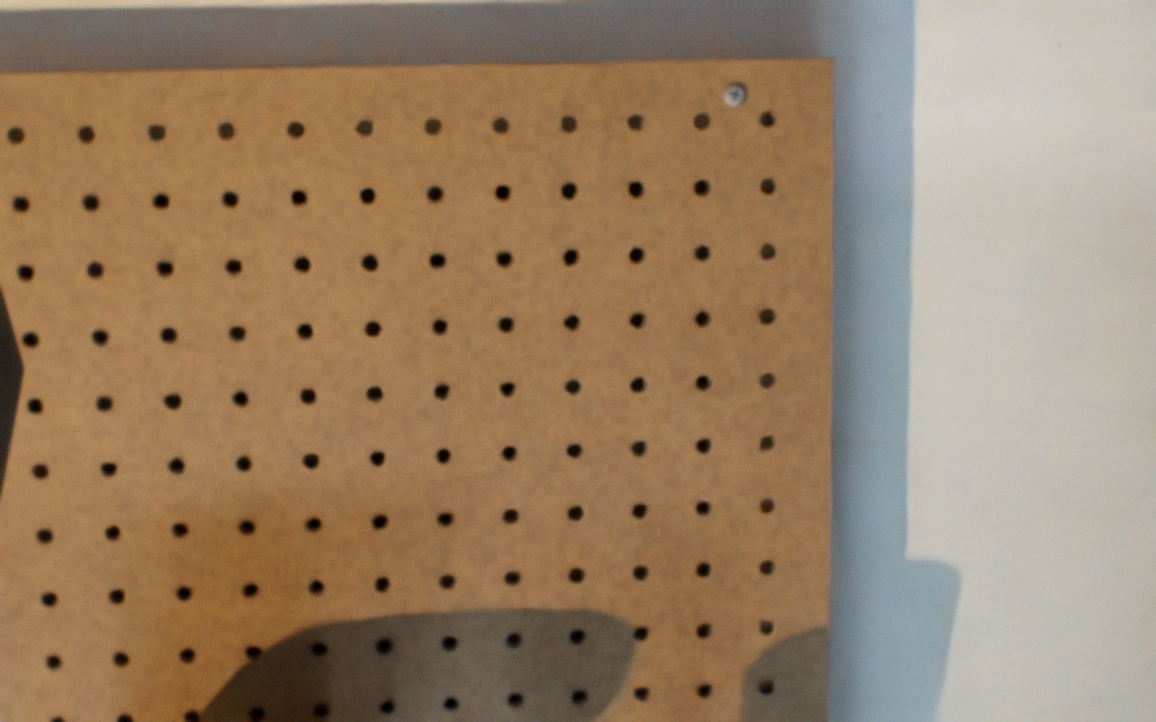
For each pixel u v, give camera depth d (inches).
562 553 29.03
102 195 27.30
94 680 28.63
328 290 27.90
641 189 29.11
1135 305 30.29
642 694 30.64
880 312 29.87
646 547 29.16
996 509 30.69
